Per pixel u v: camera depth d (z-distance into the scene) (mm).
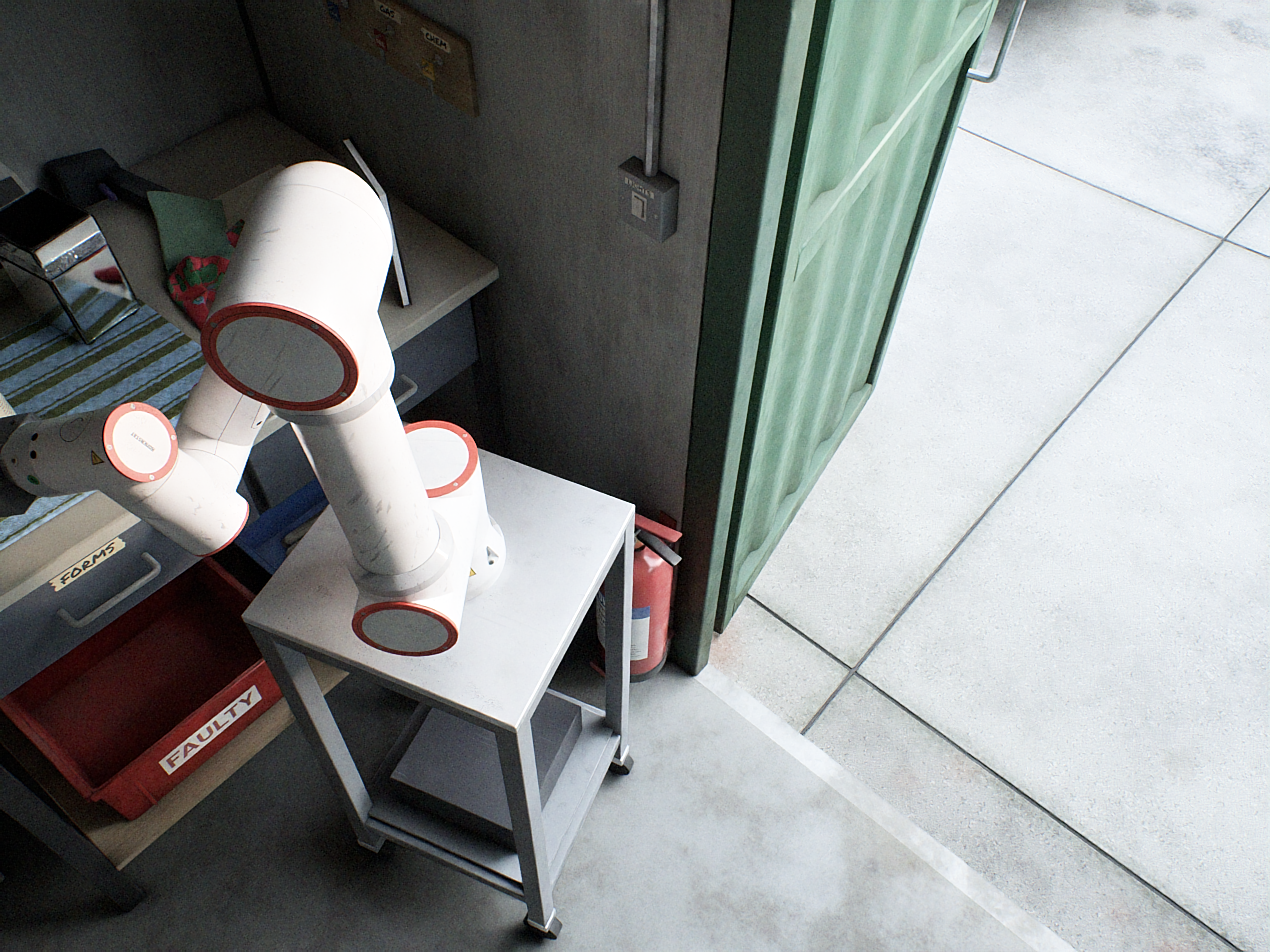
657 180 1386
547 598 1382
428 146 1743
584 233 1595
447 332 1793
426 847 1888
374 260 888
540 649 1336
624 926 2013
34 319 1646
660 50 1257
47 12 1669
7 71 1669
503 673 1315
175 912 2023
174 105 1886
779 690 2312
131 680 2120
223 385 1115
